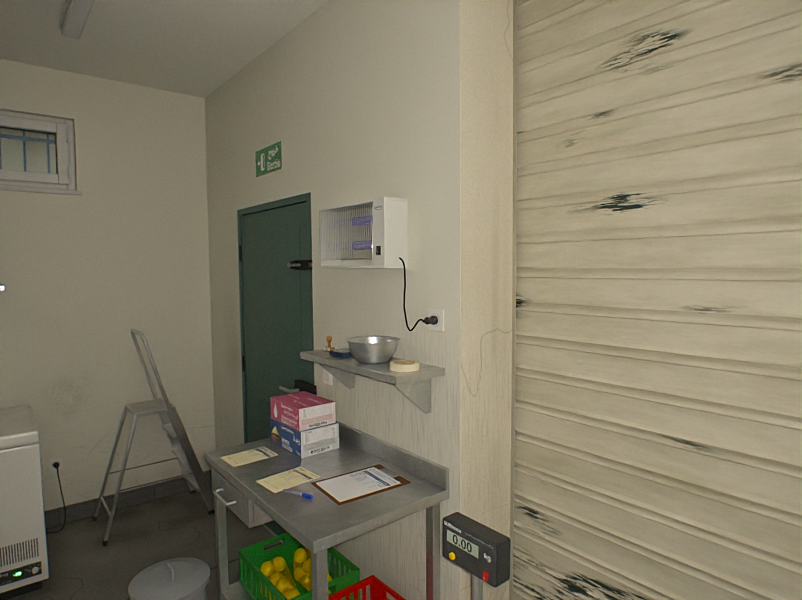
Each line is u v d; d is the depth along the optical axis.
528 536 2.089
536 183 1.982
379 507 1.776
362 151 2.276
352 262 2.365
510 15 1.960
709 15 1.481
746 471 1.465
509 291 2.028
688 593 1.604
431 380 1.991
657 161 1.622
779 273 1.381
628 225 1.704
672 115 1.578
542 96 1.939
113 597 2.593
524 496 2.087
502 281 1.997
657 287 1.641
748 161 1.425
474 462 1.940
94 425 3.450
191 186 3.791
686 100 1.545
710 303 1.521
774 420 1.406
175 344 3.770
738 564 1.489
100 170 3.406
